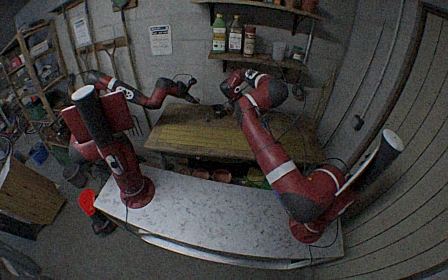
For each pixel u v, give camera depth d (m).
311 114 1.340
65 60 1.155
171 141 1.088
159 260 1.192
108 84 0.757
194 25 0.968
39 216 1.050
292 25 0.870
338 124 0.985
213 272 1.140
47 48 0.931
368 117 0.723
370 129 0.714
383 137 0.281
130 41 1.063
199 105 1.411
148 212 0.739
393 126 0.561
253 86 0.735
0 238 0.696
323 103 1.240
